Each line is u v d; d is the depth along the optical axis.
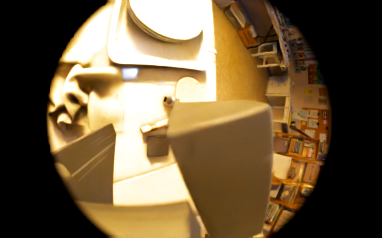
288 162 1.912
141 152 0.272
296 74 2.335
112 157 0.087
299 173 1.819
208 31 0.365
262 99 2.629
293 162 2.024
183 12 0.266
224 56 1.576
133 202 0.251
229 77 1.679
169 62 0.270
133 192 0.251
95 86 0.194
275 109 2.908
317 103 2.061
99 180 0.065
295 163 1.981
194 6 0.276
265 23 1.715
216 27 1.433
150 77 0.268
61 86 0.147
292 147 2.000
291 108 2.332
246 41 1.848
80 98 0.160
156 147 0.283
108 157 0.083
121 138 0.241
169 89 0.303
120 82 0.224
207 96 0.388
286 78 2.422
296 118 2.325
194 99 0.345
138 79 0.251
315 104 2.097
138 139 0.266
